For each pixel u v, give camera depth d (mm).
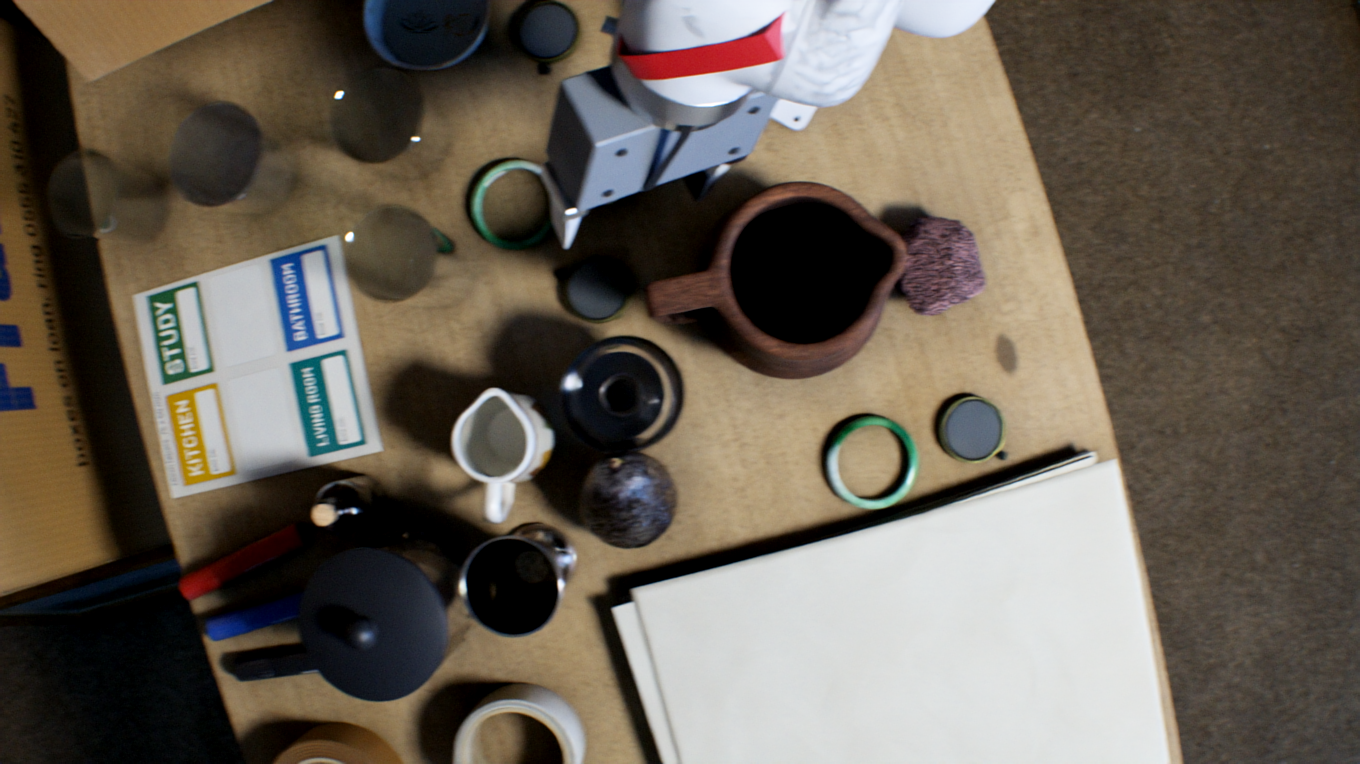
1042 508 828
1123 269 1593
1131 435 1599
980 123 850
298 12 871
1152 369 1595
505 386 871
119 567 1286
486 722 879
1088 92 1588
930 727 836
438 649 747
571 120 596
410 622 744
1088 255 1595
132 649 1676
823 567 836
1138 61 1583
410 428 875
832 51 504
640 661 844
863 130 854
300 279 874
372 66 869
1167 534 1600
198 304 879
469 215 869
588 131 582
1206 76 1578
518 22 853
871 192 855
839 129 855
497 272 869
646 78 546
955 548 832
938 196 853
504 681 878
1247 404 1589
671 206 862
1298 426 1586
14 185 1012
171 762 1678
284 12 872
